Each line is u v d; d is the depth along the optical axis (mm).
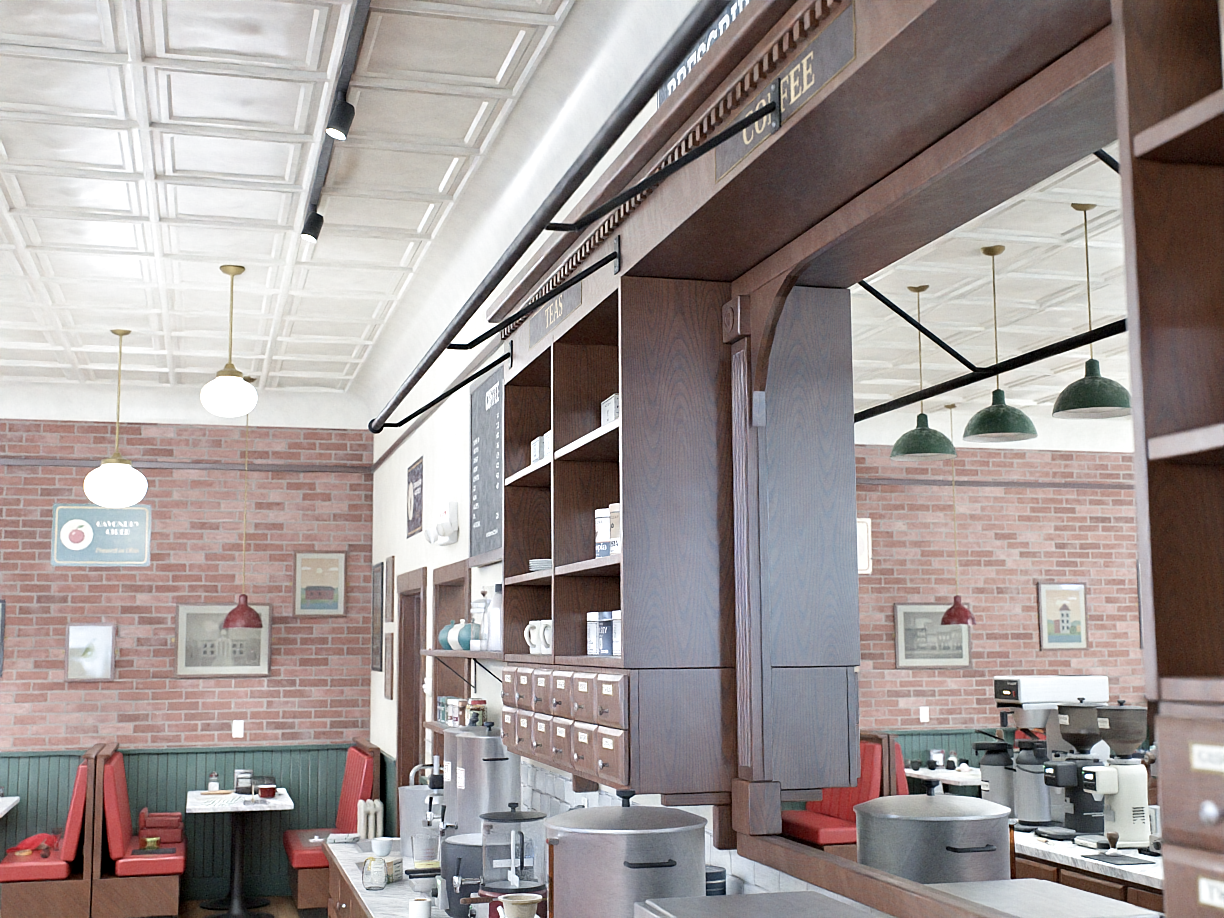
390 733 9760
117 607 10564
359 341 9123
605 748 3415
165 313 8253
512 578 4542
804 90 2386
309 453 11042
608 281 3538
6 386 10434
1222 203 1548
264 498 10920
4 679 10317
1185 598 1481
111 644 10506
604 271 3577
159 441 10774
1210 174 1548
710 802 3336
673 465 3394
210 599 10736
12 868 9116
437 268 7264
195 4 4313
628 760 3298
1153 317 1510
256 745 10703
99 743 10351
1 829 10188
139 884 9289
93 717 10438
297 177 5916
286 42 4592
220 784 10592
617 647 3674
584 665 3664
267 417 10976
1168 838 1438
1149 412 1495
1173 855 1425
